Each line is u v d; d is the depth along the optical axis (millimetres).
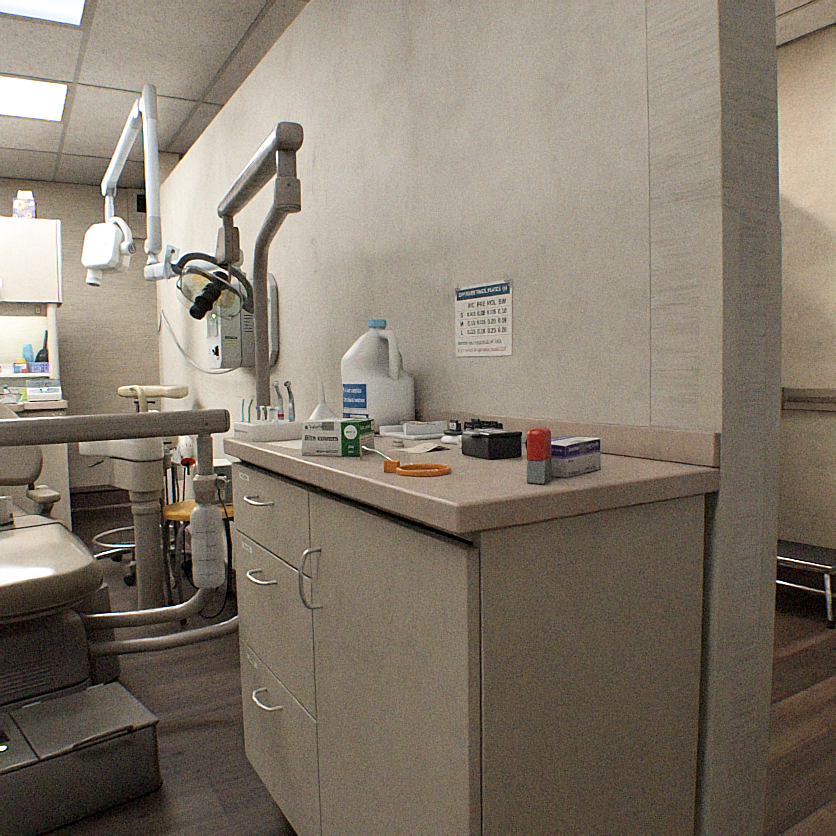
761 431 1027
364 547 995
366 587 996
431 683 851
